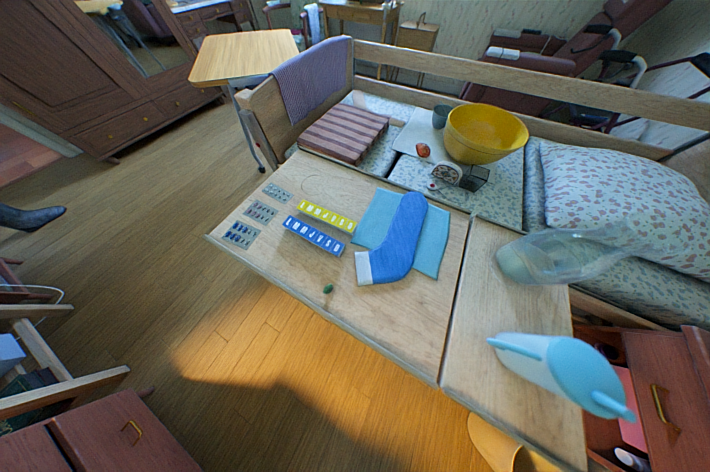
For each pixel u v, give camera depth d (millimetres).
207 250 1162
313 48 801
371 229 394
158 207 1341
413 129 955
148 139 1776
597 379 185
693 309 508
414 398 795
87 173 1527
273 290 1033
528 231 657
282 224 378
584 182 625
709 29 959
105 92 1356
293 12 2215
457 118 821
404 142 897
